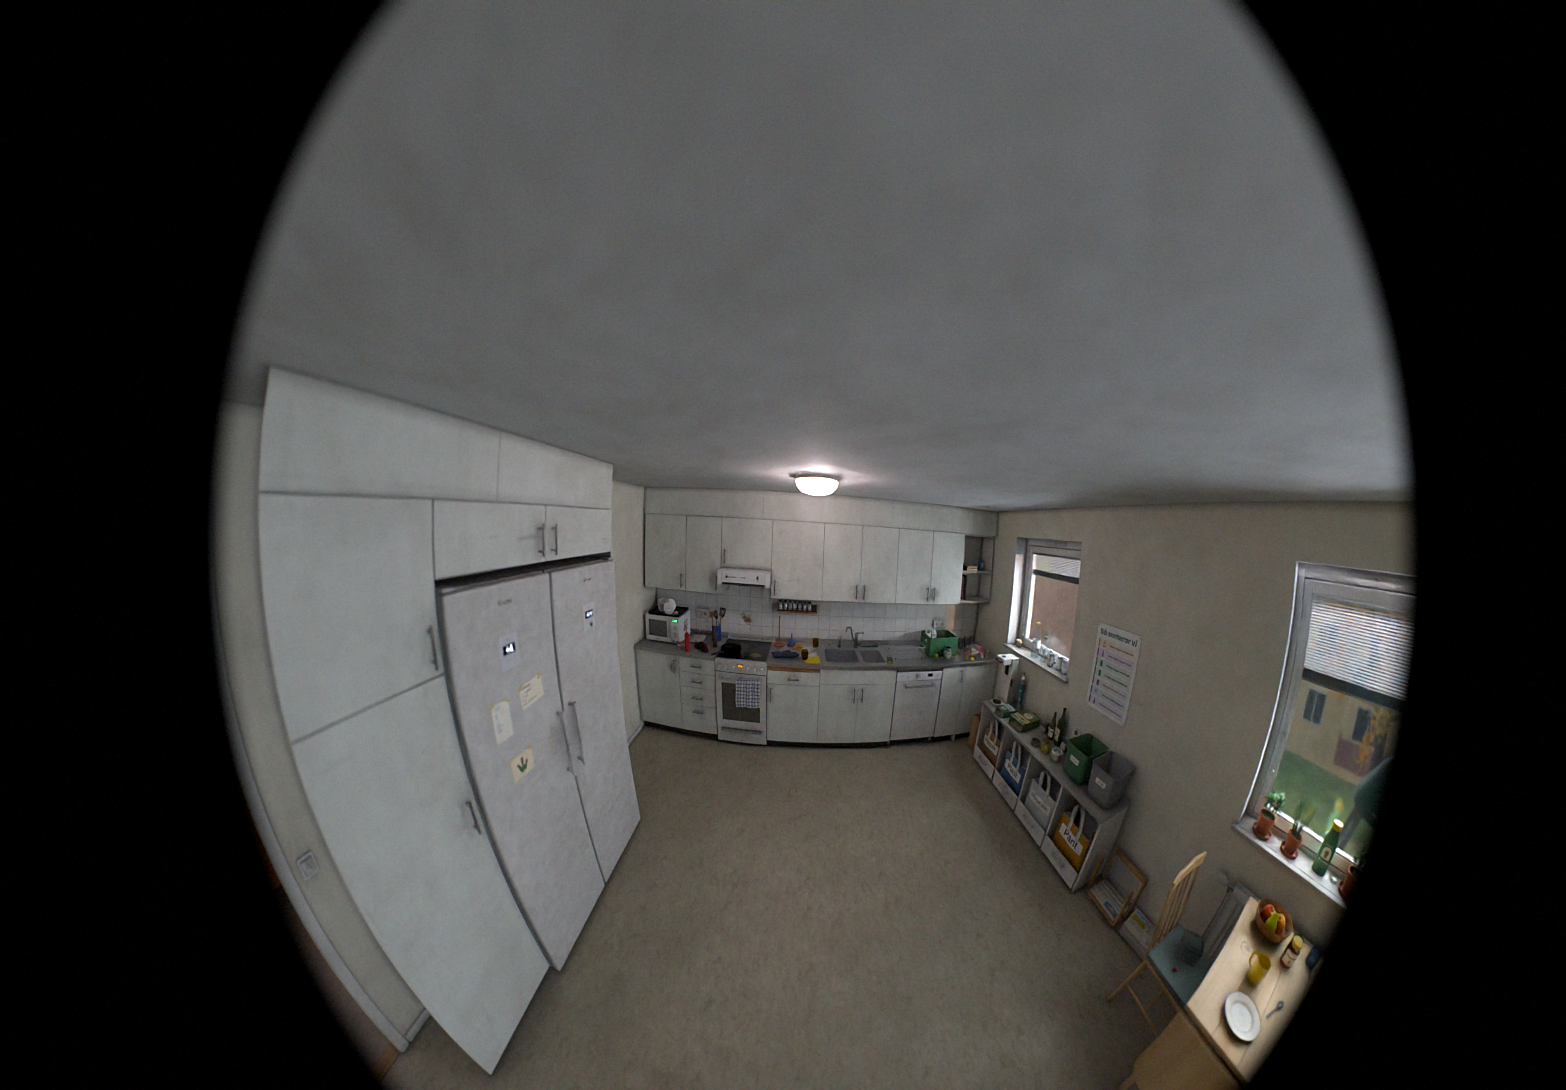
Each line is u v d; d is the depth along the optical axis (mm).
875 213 252
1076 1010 505
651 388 703
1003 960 945
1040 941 957
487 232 163
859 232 280
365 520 270
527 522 1017
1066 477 1186
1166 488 881
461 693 597
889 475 1826
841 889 1589
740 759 2830
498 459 826
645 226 251
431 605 519
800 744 3127
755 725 3009
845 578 3236
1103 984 534
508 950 460
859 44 102
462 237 145
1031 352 422
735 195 234
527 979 476
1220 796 503
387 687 313
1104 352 339
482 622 731
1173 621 1066
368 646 264
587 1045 431
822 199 242
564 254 249
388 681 320
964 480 1697
